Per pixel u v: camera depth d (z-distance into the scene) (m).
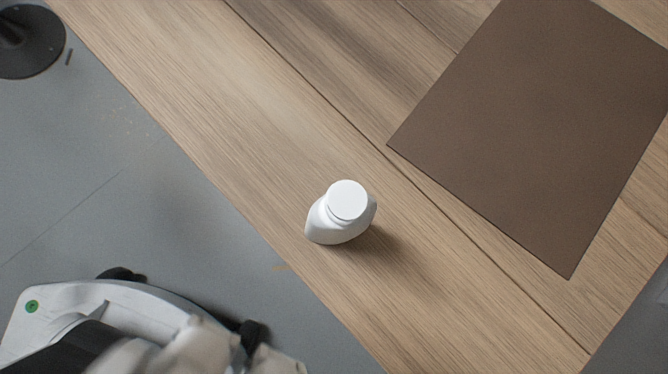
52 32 1.314
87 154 1.234
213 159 0.319
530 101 0.343
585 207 0.320
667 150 0.341
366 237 0.309
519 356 0.291
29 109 1.263
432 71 0.350
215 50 0.344
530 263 0.310
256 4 0.359
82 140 1.245
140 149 1.247
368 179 0.321
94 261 1.152
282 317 1.138
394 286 0.300
